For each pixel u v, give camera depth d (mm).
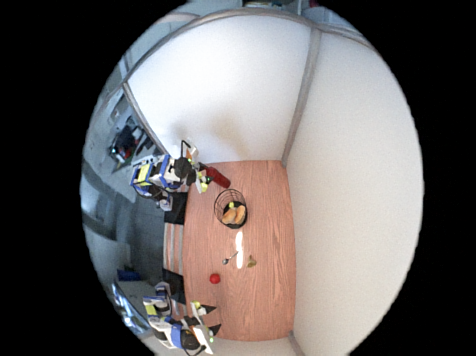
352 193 193
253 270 537
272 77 320
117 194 1553
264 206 672
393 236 52
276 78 322
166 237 578
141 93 215
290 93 374
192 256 555
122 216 1329
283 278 513
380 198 102
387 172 81
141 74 133
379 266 67
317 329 168
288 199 686
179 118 436
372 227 118
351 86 119
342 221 227
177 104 366
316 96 288
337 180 255
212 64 255
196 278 504
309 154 420
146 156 743
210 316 404
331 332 97
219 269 536
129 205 1453
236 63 268
